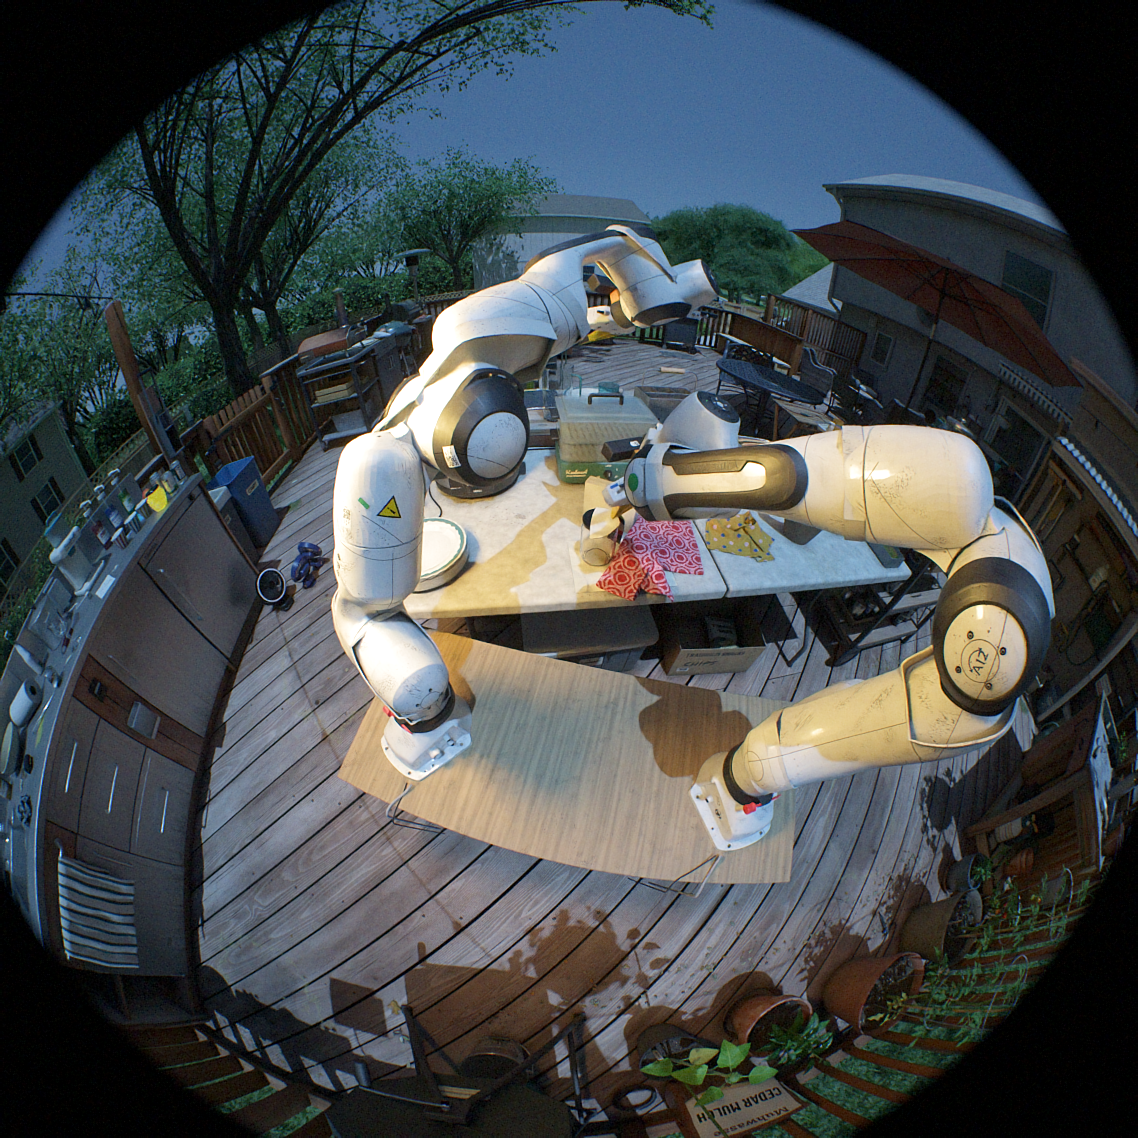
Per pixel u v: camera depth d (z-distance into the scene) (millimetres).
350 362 2390
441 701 612
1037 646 68
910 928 476
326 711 1346
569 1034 502
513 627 1664
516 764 690
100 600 594
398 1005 569
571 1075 396
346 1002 524
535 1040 520
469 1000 629
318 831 1007
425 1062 279
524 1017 593
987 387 2246
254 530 1946
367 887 886
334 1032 397
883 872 757
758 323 5012
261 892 757
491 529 986
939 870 629
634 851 566
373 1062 334
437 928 818
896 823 888
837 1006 341
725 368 2529
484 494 1056
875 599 1207
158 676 859
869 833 901
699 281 393
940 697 178
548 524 998
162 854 551
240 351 4079
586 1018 589
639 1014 586
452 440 298
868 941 556
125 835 409
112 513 802
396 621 466
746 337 5562
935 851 713
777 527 1016
